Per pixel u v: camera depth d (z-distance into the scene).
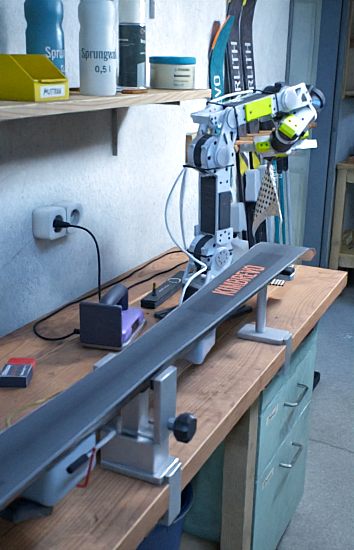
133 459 0.989
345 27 3.769
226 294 1.250
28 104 1.097
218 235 1.537
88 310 1.385
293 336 1.513
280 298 1.747
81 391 0.882
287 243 4.331
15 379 1.245
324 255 4.183
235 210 2.356
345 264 4.262
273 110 1.564
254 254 1.493
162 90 1.620
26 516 0.751
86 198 1.690
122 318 1.474
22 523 0.892
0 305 1.452
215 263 1.554
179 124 2.098
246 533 1.671
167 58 1.634
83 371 1.320
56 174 1.562
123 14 1.575
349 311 4.137
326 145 3.977
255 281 1.322
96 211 1.742
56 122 1.532
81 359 1.371
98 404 0.850
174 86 1.657
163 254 2.104
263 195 1.859
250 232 2.513
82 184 1.665
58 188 1.577
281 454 1.864
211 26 2.200
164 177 2.061
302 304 1.708
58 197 1.583
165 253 2.115
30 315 1.554
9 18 1.342
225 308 1.182
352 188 4.674
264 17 2.625
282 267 1.409
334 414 2.936
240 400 1.228
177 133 2.095
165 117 2.007
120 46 1.604
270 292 1.791
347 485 2.450
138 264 1.995
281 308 1.677
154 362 0.971
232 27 2.337
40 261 1.557
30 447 0.752
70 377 1.294
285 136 1.666
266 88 1.602
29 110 1.099
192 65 1.672
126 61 1.604
